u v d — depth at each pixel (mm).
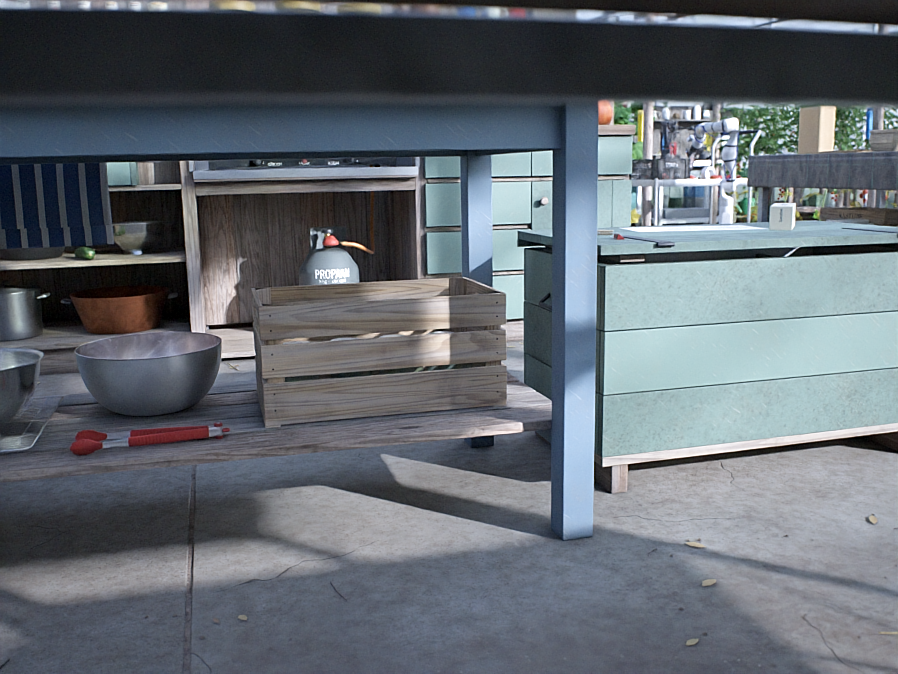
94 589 1525
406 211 3717
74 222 2054
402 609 1443
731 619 1386
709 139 9093
